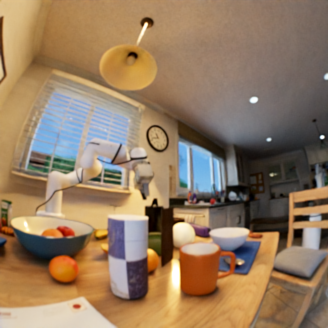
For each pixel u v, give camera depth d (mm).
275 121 2182
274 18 499
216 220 1546
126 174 1575
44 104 963
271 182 3862
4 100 573
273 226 3045
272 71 1142
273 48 835
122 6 589
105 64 533
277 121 2168
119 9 614
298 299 376
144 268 193
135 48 523
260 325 325
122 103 1526
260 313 442
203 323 100
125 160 633
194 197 2166
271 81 1302
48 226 362
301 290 263
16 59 455
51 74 950
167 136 2089
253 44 881
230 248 371
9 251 142
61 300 101
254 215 3137
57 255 214
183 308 140
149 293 184
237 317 97
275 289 650
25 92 758
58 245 215
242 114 2150
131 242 191
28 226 277
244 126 2530
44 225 349
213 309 129
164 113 2179
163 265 313
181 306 146
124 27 812
